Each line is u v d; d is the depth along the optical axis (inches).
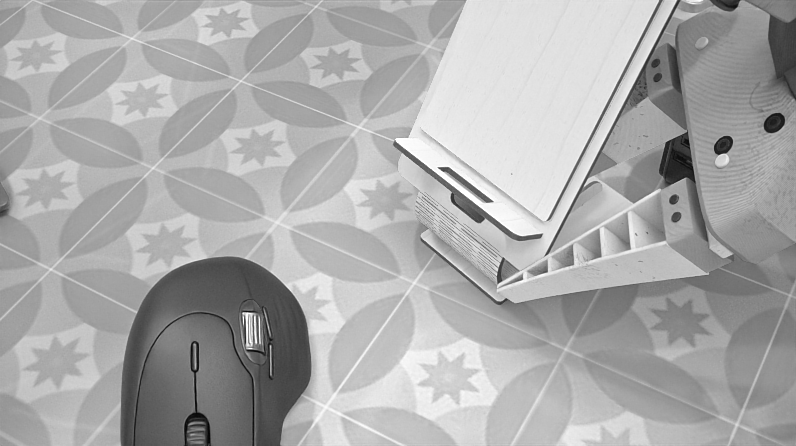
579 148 17.79
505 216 18.55
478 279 20.62
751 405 18.81
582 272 17.58
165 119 23.94
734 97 16.01
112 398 19.06
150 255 21.28
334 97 24.36
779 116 15.18
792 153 15.03
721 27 16.94
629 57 17.00
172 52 25.50
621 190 22.32
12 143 23.47
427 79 24.74
